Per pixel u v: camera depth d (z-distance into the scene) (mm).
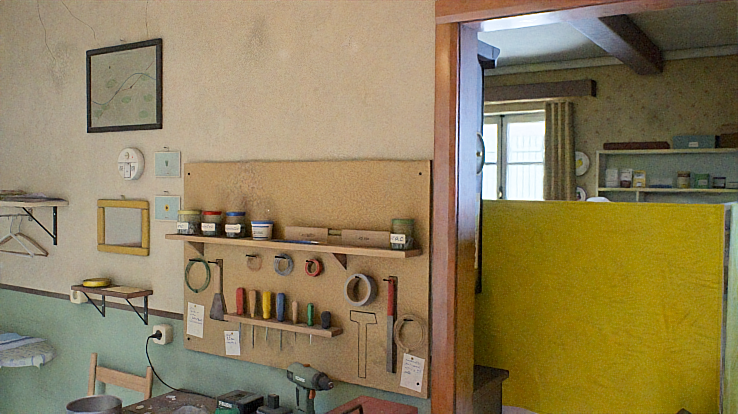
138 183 2641
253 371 2319
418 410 1960
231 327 2352
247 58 2308
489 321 2549
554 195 5467
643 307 2238
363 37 2043
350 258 2065
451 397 1887
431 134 1920
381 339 2008
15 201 2803
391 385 1992
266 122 2266
